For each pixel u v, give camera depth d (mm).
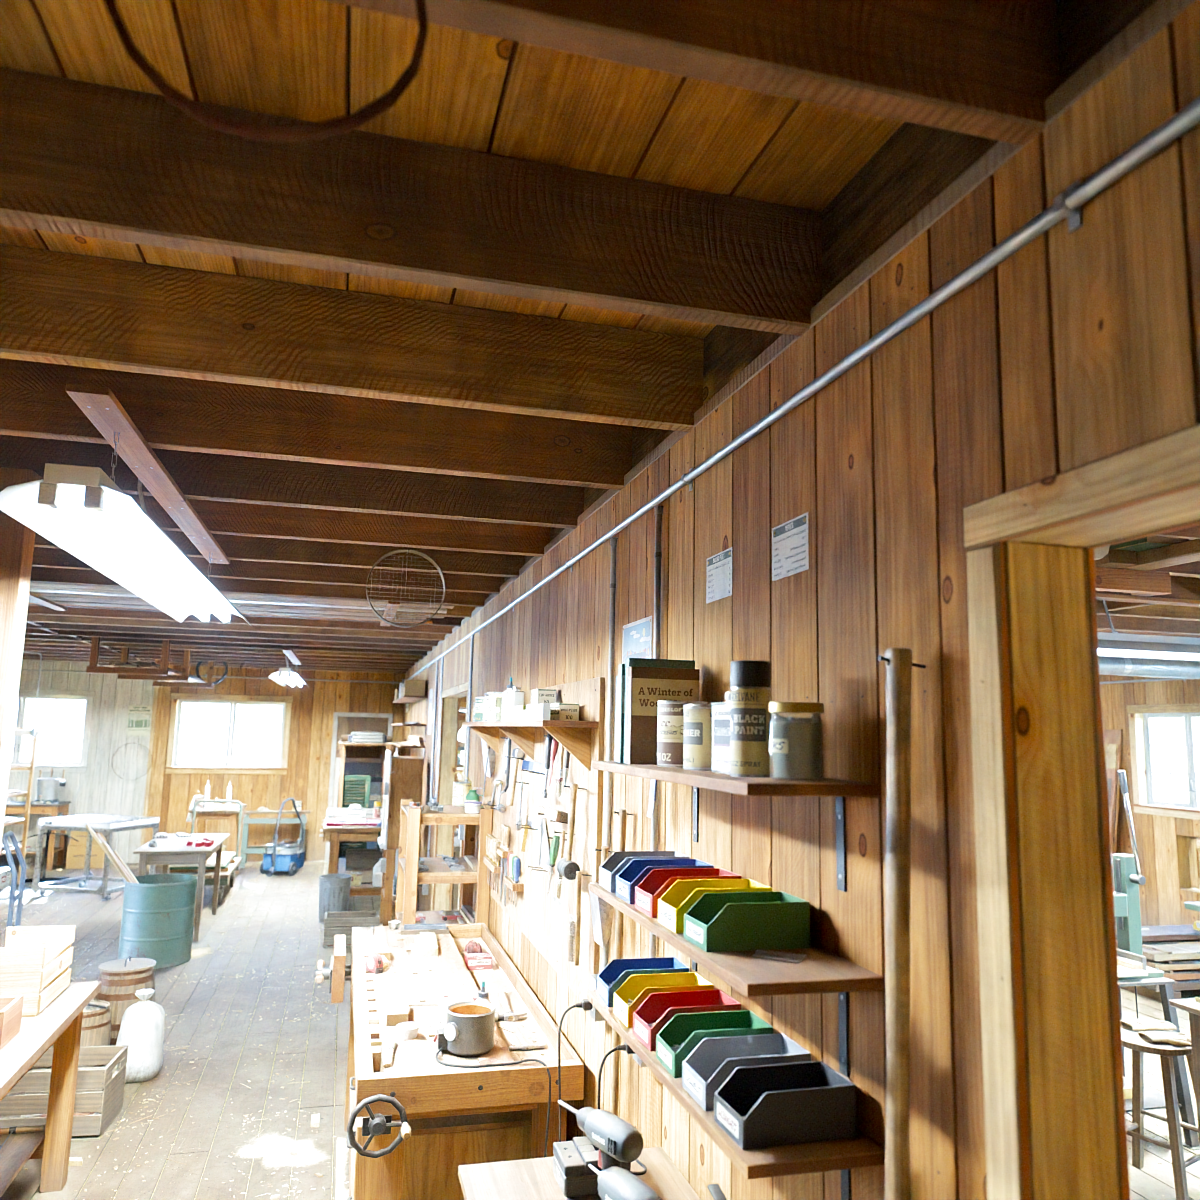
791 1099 1376
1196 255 936
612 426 2927
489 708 4296
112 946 7758
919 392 1390
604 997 2060
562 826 3371
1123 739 9606
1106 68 1066
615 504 2999
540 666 4017
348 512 3888
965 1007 1209
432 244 1574
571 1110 1881
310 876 11572
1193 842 8871
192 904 7387
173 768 12539
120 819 10021
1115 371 1029
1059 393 1109
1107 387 1038
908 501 1401
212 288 2071
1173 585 4933
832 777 1571
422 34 937
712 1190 1737
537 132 1567
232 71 1437
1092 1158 1103
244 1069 5075
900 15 1122
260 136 879
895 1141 1229
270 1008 6173
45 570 5225
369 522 3904
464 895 5491
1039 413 1140
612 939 2750
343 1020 5956
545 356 2250
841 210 1703
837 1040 1507
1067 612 1196
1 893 9994
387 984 3642
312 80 1453
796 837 1682
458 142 1599
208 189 1491
